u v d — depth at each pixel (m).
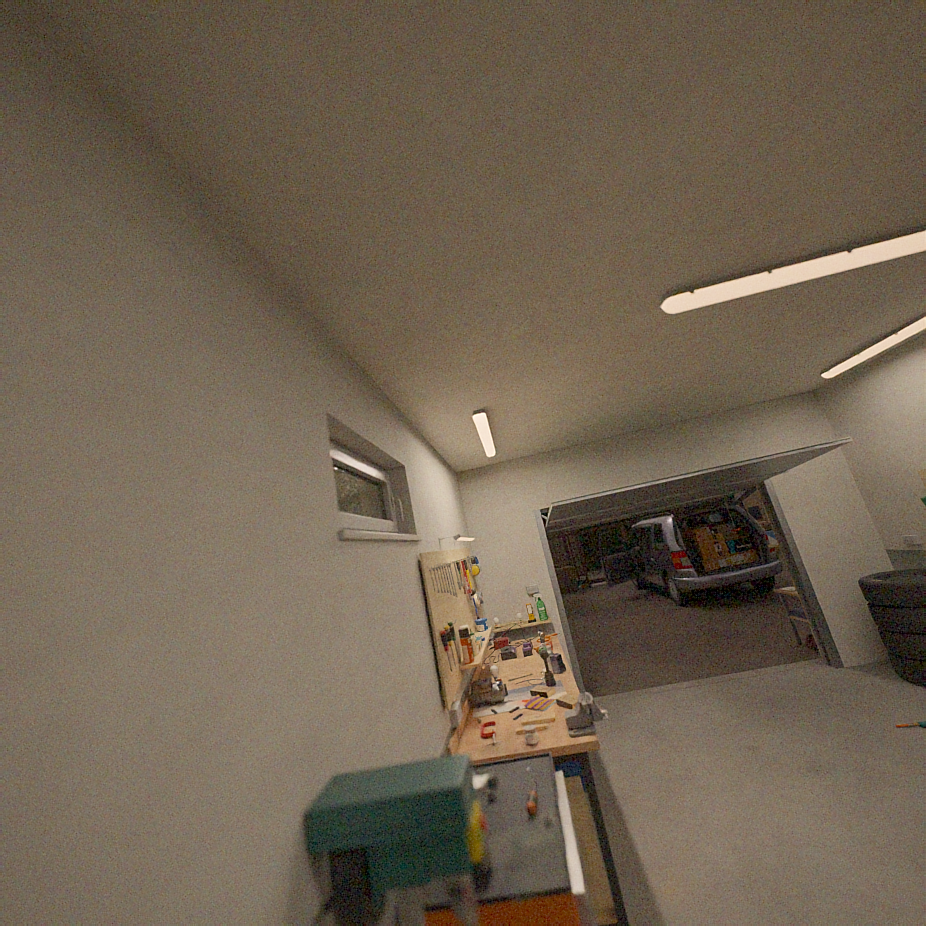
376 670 1.319
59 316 0.559
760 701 3.639
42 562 0.473
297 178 0.991
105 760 0.490
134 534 0.594
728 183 1.294
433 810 0.778
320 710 0.957
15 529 0.454
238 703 0.715
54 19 0.656
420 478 2.716
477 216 1.216
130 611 0.562
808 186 1.382
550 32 0.809
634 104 0.985
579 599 10.976
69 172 0.626
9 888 0.385
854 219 1.616
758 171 1.271
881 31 0.938
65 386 0.545
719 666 4.595
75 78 0.678
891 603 3.431
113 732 0.506
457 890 0.782
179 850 0.553
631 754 3.242
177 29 0.696
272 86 0.801
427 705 1.754
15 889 0.389
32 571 0.461
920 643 3.293
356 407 1.734
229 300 0.975
